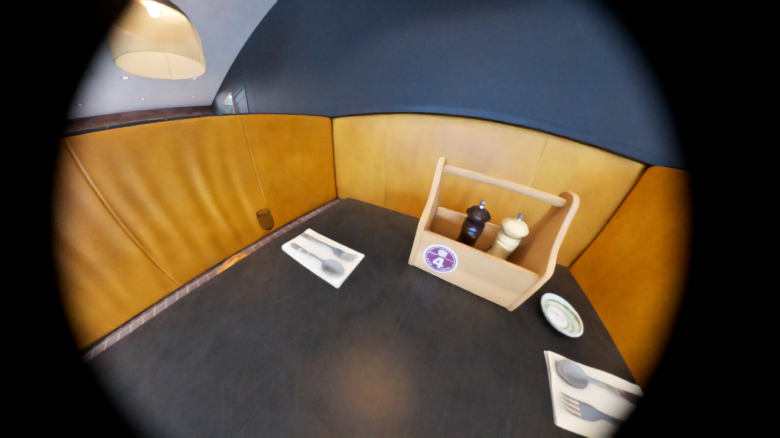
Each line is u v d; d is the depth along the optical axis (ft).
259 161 2.136
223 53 3.979
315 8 2.160
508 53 1.300
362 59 2.471
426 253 0.934
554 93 1.210
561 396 0.247
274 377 0.424
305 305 0.752
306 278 0.917
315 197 3.626
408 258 1.120
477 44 1.453
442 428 0.297
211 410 0.253
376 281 0.933
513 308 0.657
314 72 3.161
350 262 1.054
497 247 0.814
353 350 0.571
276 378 0.422
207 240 1.684
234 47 3.871
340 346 0.582
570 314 0.525
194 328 0.488
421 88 2.276
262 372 0.428
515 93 1.536
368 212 1.749
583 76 0.871
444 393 0.401
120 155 0.609
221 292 0.716
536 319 0.595
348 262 1.054
